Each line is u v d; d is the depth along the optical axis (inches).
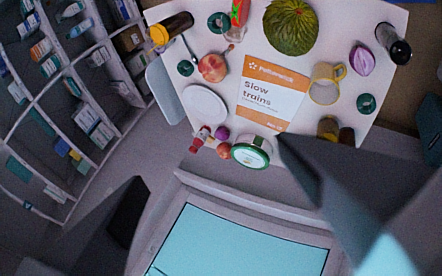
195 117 34.05
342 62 14.01
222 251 34.26
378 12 8.06
